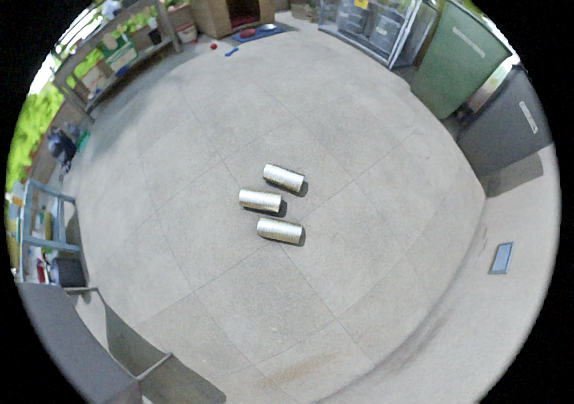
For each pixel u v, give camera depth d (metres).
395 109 0.819
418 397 0.171
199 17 0.899
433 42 0.414
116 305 0.535
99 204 0.680
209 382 0.461
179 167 0.720
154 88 0.919
